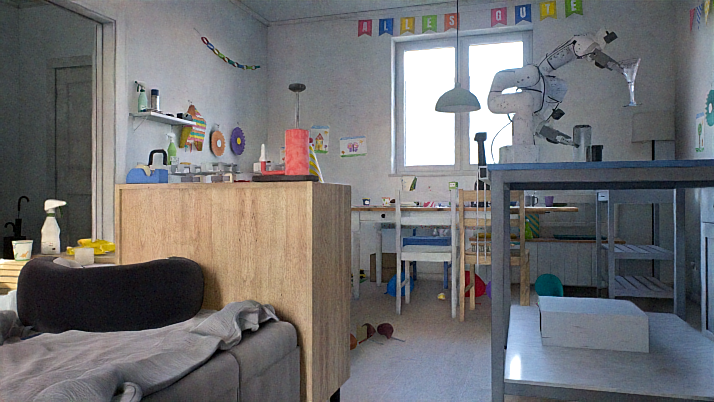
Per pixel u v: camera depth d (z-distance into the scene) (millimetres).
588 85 5061
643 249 4061
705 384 1665
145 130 4101
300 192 1792
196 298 1632
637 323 2023
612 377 1730
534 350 2044
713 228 2558
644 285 4030
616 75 4991
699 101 4161
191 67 4667
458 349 2910
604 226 4970
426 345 2991
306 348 1783
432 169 5643
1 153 5294
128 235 1994
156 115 3931
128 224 1994
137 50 4020
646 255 3741
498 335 1727
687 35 4467
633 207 4944
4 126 5326
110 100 3789
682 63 4610
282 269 1810
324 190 1875
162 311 1530
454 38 5604
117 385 1017
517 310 2797
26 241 2189
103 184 3803
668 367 1835
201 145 4685
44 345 1308
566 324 2094
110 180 3785
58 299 1441
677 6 4760
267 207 1828
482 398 2185
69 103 5301
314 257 1785
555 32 5149
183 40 4560
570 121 5105
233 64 5290
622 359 1928
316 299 1801
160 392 1087
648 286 3917
